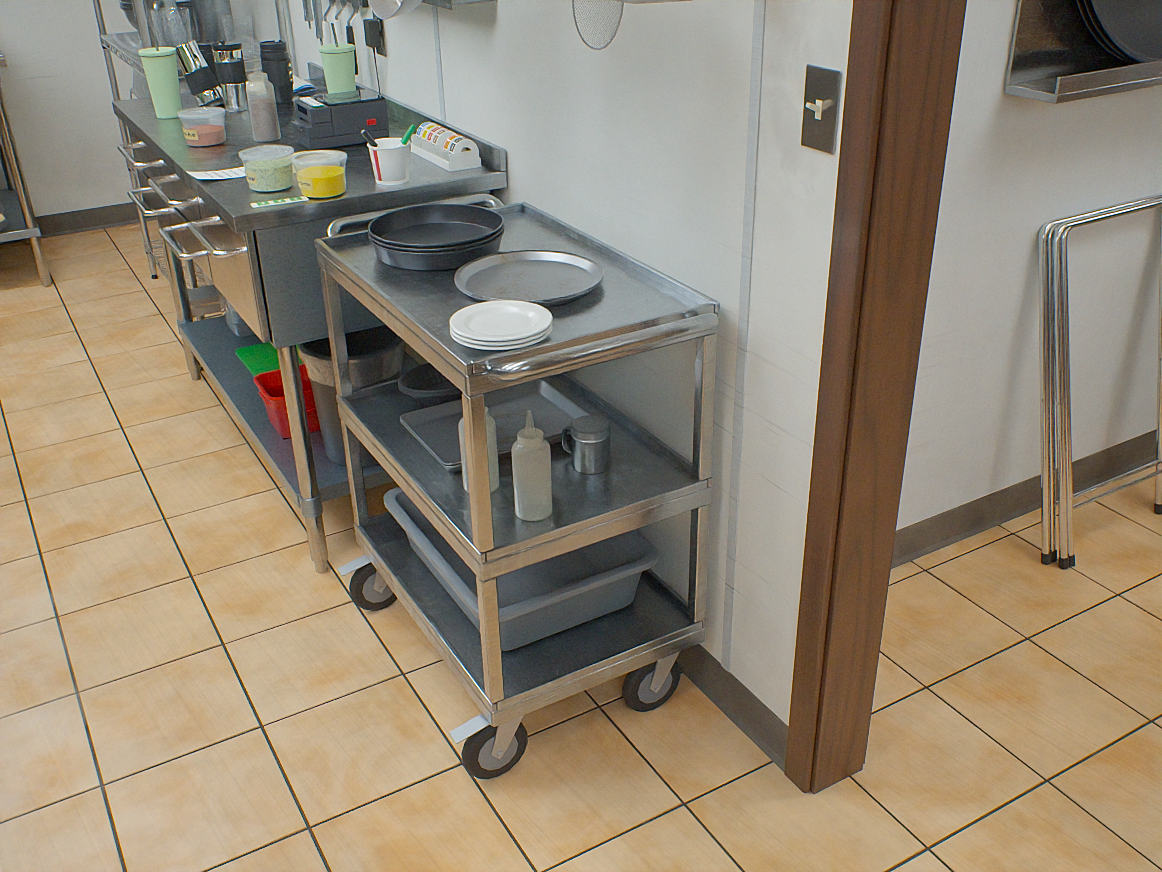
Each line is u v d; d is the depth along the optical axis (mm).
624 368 2268
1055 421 2805
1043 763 2111
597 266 2017
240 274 2426
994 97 2230
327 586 2656
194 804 2058
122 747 2191
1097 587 2600
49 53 4823
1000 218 2387
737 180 1786
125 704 2301
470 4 2459
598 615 2192
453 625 2193
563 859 1932
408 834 1986
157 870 1926
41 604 2613
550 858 1934
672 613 2215
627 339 1700
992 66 2192
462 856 1941
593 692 2309
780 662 2037
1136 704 2250
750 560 2038
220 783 2103
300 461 2551
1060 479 2601
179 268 3524
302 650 2446
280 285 2351
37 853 1962
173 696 2321
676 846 1952
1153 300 2812
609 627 2179
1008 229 2414
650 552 2181
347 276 2065
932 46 1463
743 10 1669
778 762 2115
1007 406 2675
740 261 1834
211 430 3381
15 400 3590
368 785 2091
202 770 2133
